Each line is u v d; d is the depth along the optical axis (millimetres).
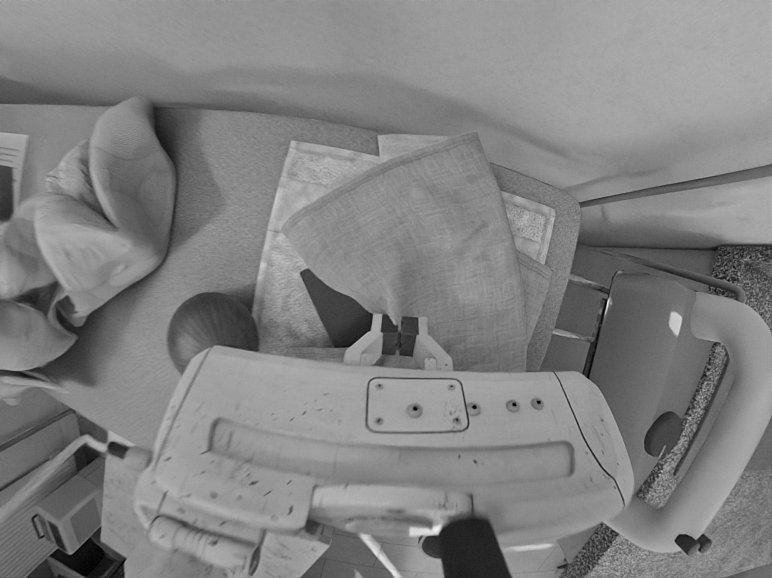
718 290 238
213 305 172
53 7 102
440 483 88
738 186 137
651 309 180
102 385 238
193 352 154
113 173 156
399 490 72
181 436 88
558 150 225
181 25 136
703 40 67
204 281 223
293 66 192
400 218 190
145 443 247
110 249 169
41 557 814
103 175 147
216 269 222
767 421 97
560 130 191
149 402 239
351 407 110
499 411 110
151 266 209
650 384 172
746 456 101
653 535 130
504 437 100
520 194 216
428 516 75
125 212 160
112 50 160
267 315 223
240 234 219
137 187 181
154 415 241
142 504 73
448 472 91
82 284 166
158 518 71
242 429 98
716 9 54
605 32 88
